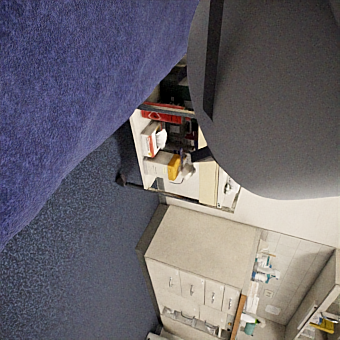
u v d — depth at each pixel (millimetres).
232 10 63
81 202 1489
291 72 53
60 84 286
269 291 2996
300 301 2912
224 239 2297
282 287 2857
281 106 57
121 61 369
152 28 429
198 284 2186
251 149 69
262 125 63
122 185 1772
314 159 59
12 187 254
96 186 1588
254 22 57
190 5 557
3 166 244
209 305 2394
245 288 2007
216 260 2175
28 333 1327
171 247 2287
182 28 543
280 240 2354
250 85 61
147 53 429
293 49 51
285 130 59
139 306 2748
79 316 1728
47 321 1442
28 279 1248
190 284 2244
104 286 1954
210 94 72
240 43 62
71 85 300
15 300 1203
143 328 3033
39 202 291
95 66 328
